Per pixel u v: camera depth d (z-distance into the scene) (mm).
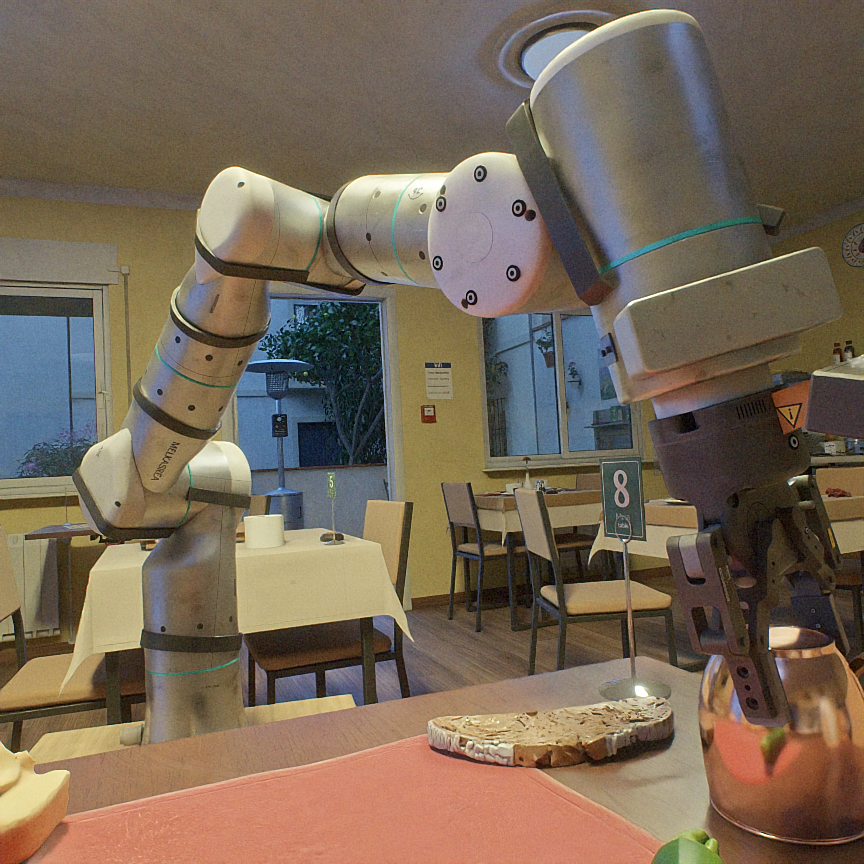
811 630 403
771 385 367
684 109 346
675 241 346
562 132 373
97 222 4144
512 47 2926
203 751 516
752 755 362
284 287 4511
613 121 352
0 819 363
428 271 621
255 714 1088
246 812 417
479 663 3343
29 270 3988
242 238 692
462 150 3883
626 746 484
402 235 619
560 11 2700
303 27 2740
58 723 2815
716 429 355
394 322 4770
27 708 1696
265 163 3913
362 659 1893
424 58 2991
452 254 449
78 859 375
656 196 347
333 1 2598
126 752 522
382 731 536
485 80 3188
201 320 768
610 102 352
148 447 840
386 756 487
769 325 324
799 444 359
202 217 734
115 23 2656
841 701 356
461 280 448
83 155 3703
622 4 2704
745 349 341
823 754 349
